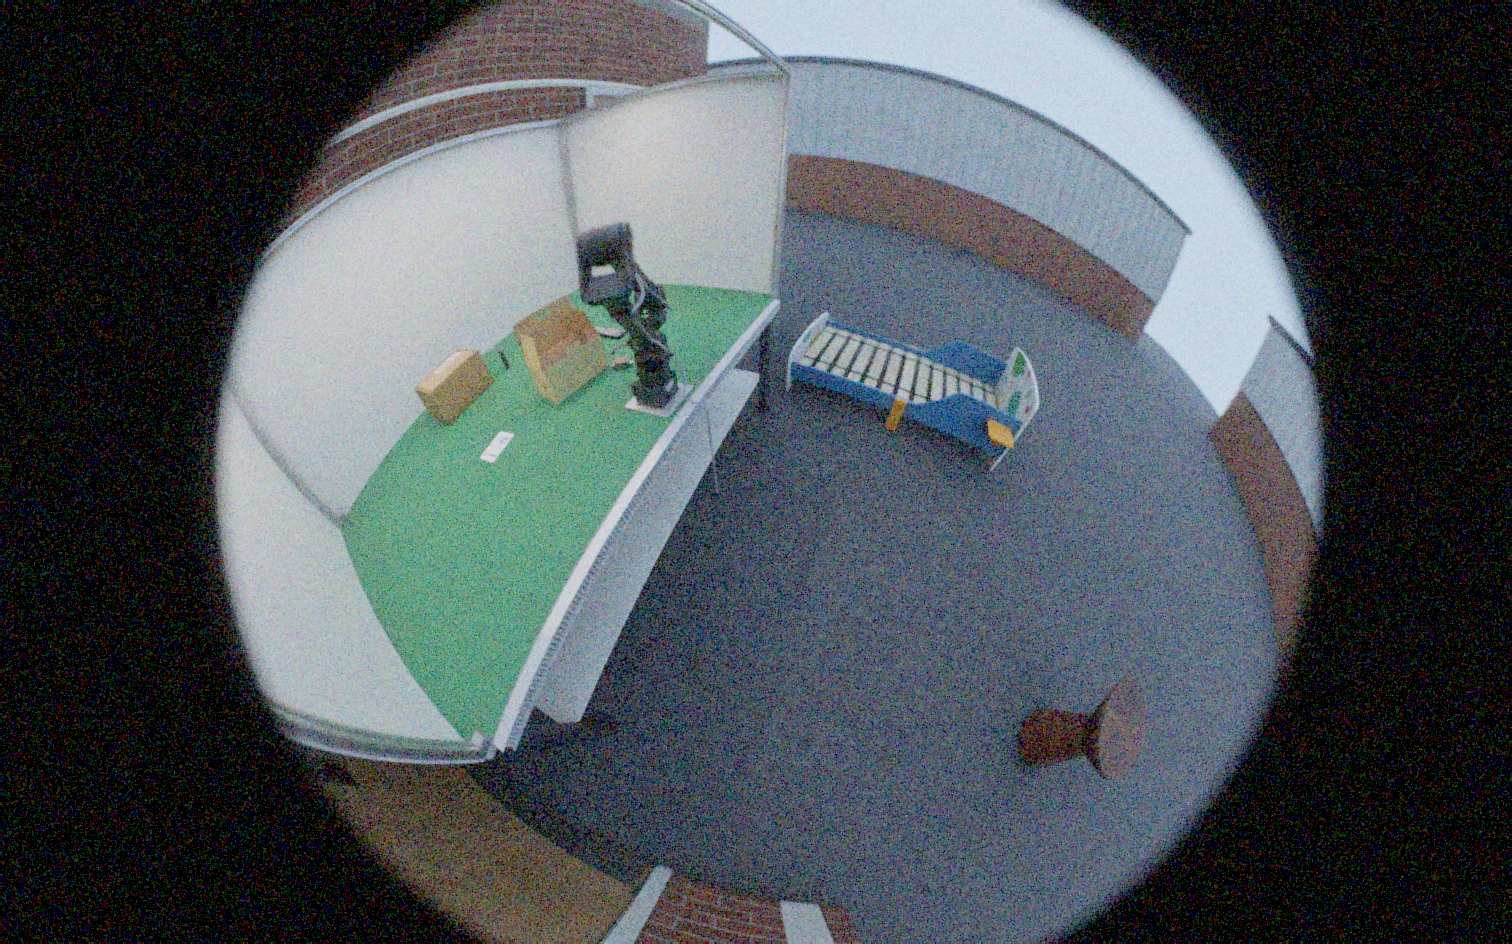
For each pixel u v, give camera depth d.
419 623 0.410
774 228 1.126
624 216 1.215
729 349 1.070
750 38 0.293
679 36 0.746
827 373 1.856
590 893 0.243
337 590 0.254
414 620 0.409
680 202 1.124
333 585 0.247
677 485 1.302
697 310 1.271
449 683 0.356
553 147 0.820
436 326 0.793
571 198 1.128
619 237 0.375
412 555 0.506
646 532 1.162
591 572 0.592
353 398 0.485
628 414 0.847
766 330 1.517
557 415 0.839
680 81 0.604
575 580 0.556
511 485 0.677
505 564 0.549
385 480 0.632
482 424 0.812
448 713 0.313
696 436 1.475
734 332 1.147
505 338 1.192
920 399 1.839
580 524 0.631
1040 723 0.779
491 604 0.488
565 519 0.634
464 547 0.554
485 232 0.803
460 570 0.517
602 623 0.934
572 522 0.632
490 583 0.516
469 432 0.788
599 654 0.867
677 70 1.044
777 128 0.779
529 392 0.911
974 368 2.026
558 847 0.389
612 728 0.856
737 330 1.158
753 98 0.677
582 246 0.365
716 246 1.279
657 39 0.667
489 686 0.383
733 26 0.226
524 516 0.627
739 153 0.897
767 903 0.419
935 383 1.971
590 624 0.925
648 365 0.828
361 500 0.561
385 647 0.310
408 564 0.488
